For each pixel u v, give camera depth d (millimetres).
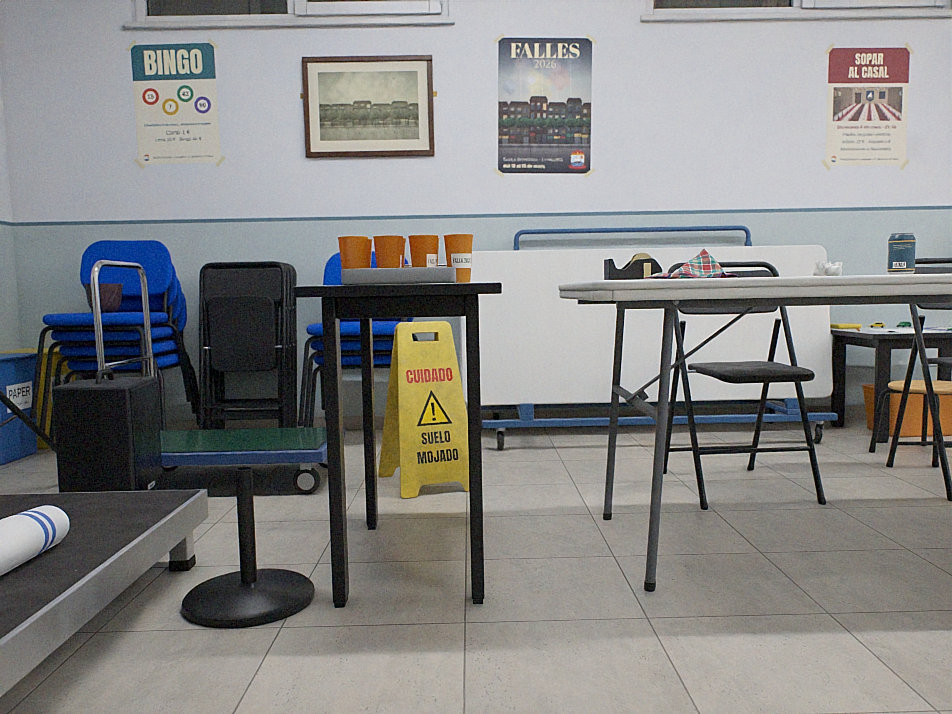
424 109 3980
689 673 1461
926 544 2154
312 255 4048
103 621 1747
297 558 2139
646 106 4008
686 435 3803
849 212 4074
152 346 3518
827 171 4053
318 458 2778
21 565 1537
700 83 4002
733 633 1625
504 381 3755
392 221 4039
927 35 4000
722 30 3981
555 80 3988
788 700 1359
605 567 2024
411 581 1953
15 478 3165
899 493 2681
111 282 3725
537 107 3998
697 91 4006
